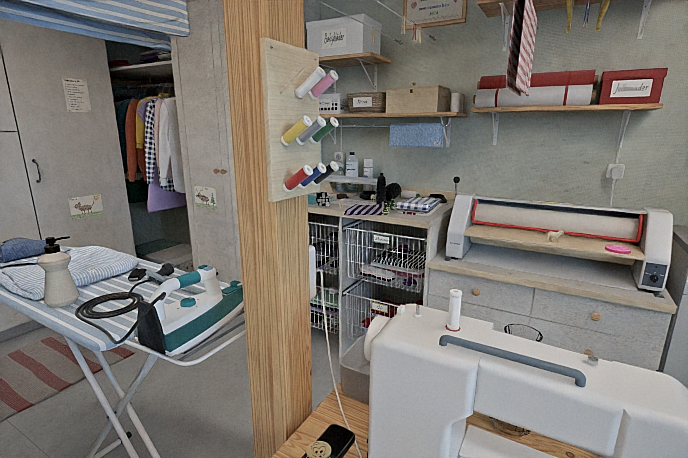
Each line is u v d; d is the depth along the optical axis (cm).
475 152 216.3
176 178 272.9
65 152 248.9
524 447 61.2
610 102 164.6
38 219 240.8
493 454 59.9
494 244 184.6
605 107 164.2
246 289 72.3
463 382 47.8
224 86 224.4
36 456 156.0
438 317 58.9
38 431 168.8
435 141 203.7
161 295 73.3
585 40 180.2
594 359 47.6
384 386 54.2
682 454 38.8
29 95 228.5
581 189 194.4
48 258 92.1
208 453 157.7
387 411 55.0
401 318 58.5
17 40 220.2
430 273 183.9
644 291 148.3
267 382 75.2
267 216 65.4
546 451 69.8
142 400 188.2
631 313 145.6
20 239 136.6
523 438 72.7
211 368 213.4
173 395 191.8
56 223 249.8
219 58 220.5
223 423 173.8
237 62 61.2
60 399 188.7
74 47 245.4
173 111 264.6
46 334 247.8
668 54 166.7
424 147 230.4
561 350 50.6
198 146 247.0
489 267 173.4
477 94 190.9
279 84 58.7
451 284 179.8
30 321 250.3
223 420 175.5
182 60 237.0
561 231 157.9
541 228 171.9
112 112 271.0
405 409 53.3
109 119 269.9
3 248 126.9
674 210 177.6
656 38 167.5
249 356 76.3
